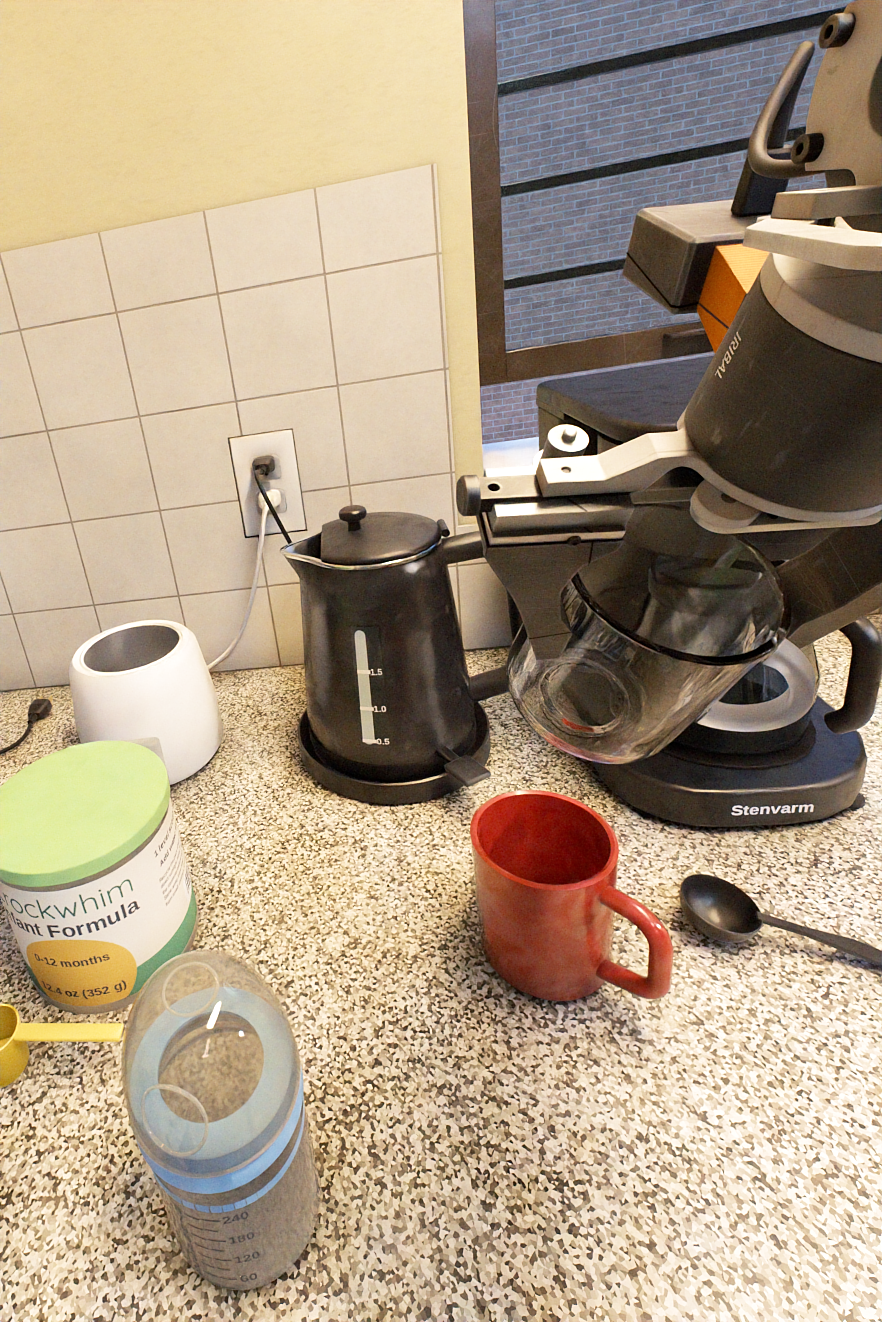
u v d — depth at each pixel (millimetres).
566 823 442
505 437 7577
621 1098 361
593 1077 372
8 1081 421
